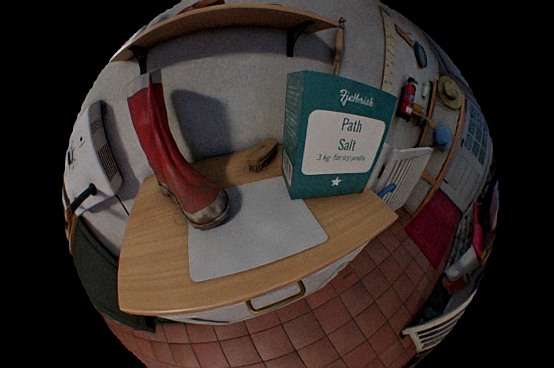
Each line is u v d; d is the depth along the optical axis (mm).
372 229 262
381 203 318
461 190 1232
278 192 331
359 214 292
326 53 355
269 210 291
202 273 189
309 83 167
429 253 899
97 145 170
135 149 312
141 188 336
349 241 244
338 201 320
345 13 214
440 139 694
